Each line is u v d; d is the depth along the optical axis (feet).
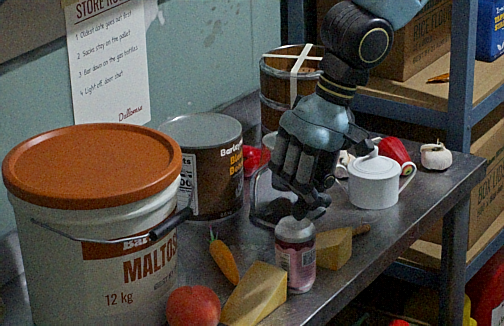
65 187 5.939
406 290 10.910
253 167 7.814
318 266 6.870
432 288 8.972
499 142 9.233
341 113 6.057
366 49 5.912
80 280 6.031
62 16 6.870
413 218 7.351
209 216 7.339
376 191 7.401
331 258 6.798
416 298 9.559
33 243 6.055
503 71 8.915
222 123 7.461
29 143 6.375
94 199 5.794
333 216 7.398
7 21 6.514
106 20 7.190
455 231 8.146
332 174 6.333
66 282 6.054
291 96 7.774
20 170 6.123
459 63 8.160
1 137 6.667
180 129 7.395
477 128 9.160
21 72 6.689
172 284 6.360
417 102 8.467
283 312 6.452
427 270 8.945
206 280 6.763
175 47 7.834
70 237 5.828
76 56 7.034
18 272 6.847
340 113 6.053
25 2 6.597
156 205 5.992
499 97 8.781
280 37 8.891
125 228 5.944
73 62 7.023
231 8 8.276
